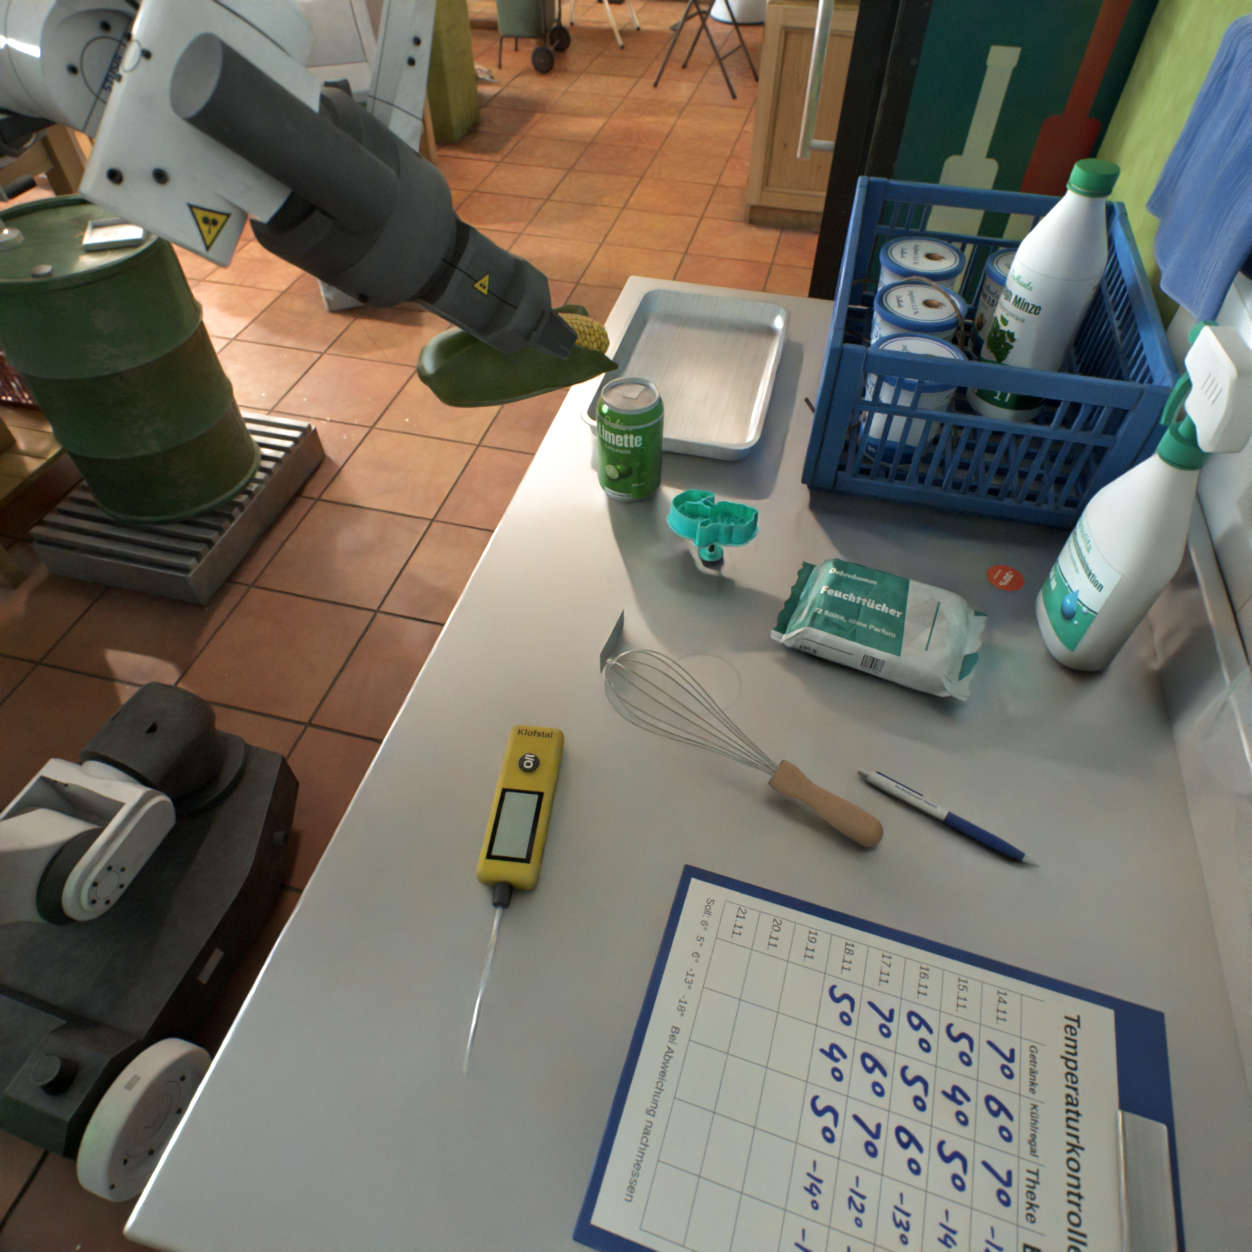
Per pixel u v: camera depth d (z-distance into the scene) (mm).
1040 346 856
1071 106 1278
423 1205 465
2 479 1968
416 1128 490
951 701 695
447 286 482
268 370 2639
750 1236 453
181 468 1901
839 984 540
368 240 429
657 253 3182
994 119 1315
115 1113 1106
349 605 1980
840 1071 506
